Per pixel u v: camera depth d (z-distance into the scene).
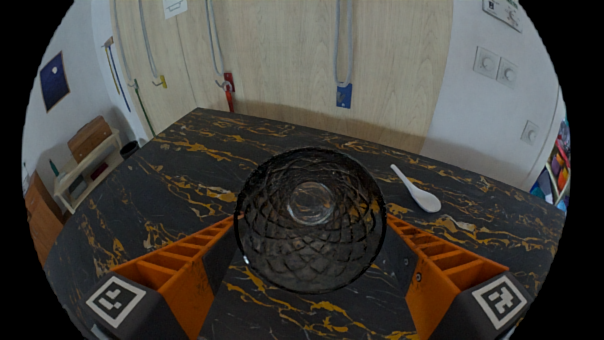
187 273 0.057
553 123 0.243
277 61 0.668
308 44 0.582
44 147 0.977
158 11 0.700
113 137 1.674
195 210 0.396
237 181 0.457
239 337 0.215
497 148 0.475
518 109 0.357
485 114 0.448
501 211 0.321
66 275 0.201
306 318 0.239
